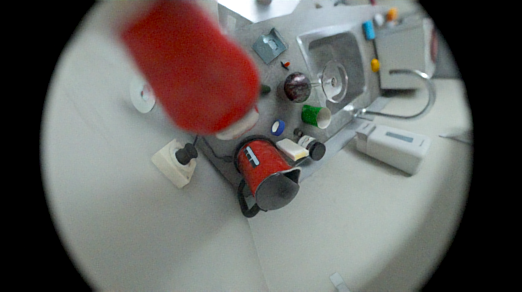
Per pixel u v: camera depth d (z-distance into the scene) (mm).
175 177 191
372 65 452
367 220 218
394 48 332
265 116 408
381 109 479
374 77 501
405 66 334
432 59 268
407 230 141
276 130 385
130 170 120
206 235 186
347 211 269
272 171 248
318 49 518
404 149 209
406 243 126
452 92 220
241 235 299
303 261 226
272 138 447
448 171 135
